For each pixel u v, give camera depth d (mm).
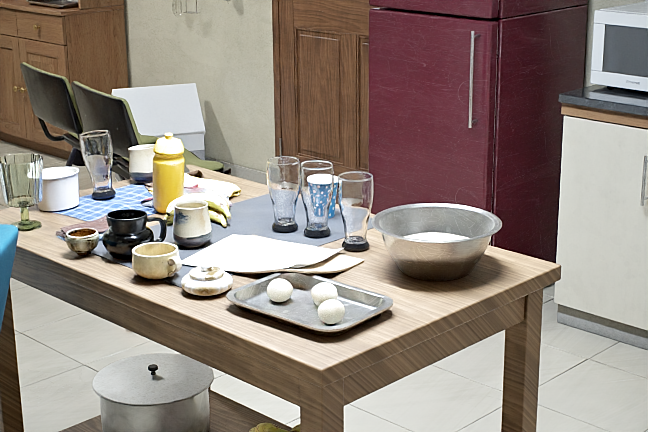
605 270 4008
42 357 3997
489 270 2339
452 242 2194
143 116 5955
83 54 6373
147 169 2951
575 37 4355
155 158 2688
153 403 2739
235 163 6127
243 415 3045
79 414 3585
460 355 3979
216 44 6025
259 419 3022
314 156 5700
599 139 3911
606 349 4016
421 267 2255
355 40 5322
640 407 3594
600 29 3975
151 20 6369
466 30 4037
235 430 2966
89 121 4724
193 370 2902
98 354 4016
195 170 3108
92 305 2417
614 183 3907
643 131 3787
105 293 2308
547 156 4382
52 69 6407
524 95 4192
